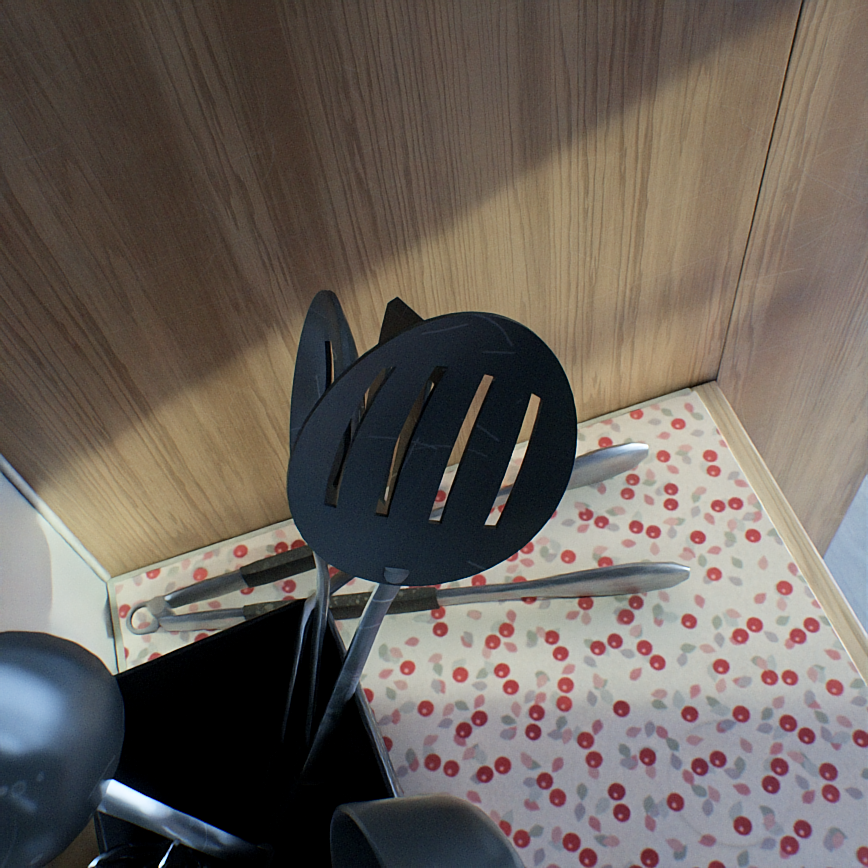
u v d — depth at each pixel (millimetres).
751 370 647
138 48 342
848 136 492
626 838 494
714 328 593
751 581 559
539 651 551
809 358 657
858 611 1485
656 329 575
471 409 583
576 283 519
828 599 551
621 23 396
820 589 554
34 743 252
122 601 597
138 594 598
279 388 514
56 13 324
